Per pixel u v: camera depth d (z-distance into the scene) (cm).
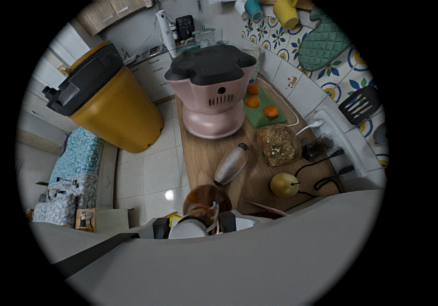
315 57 18.2
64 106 49.4
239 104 31.0
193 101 24.1
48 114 135.8
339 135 21.2
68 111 54.8
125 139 112.1
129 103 89.9
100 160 117.6
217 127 31.2
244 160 28.4
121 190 129.6
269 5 23.6
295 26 20.9
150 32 105.8
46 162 169.7
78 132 126.4
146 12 80.9
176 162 132.0
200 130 33.5
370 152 13.9
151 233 5.6
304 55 21.0
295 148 26.0
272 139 28.2
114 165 142.0
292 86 35.8
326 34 12.3
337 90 19.0
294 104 38.5
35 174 135.8
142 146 138.4
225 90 18.5
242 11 31.3
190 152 39.2
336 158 23.5
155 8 79.6
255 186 30.6
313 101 28.8
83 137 119.3
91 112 66.6
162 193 119.1
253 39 43.6
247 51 40.3
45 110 125.1
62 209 59.8
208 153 37.8
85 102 59.5
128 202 121.0
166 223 6.8
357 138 17.0
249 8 26.7
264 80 49.7
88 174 95.2
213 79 16.7
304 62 22.1
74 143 118.1
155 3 74.6
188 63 20.3
